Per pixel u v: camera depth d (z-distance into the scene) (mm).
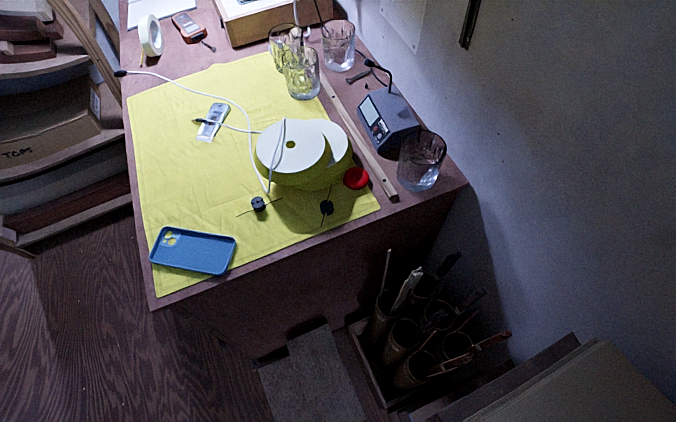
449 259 710
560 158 497
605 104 392
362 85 885
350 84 888
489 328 901
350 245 776
